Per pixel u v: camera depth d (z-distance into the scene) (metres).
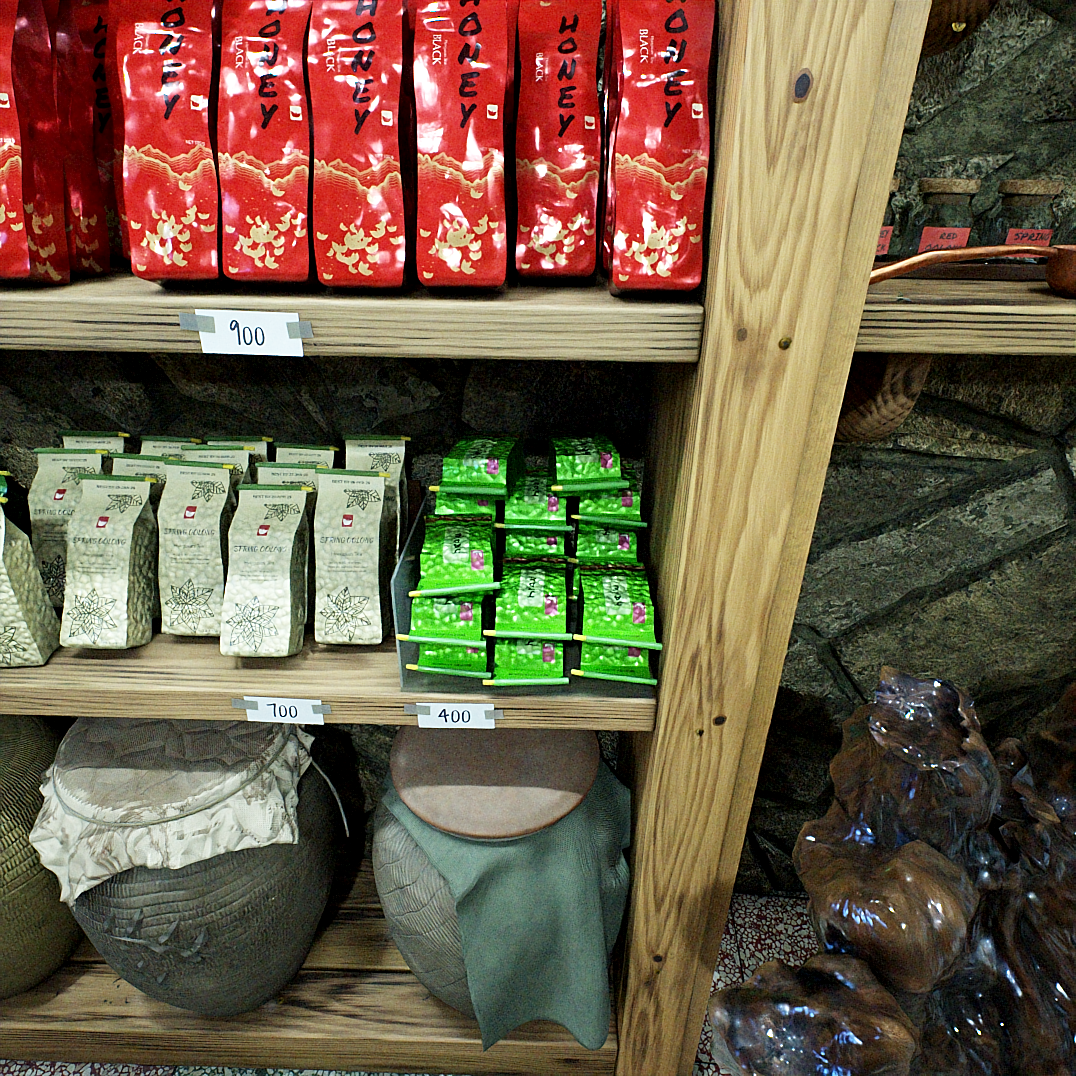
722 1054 0.469
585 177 0.582
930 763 0.482
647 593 0.718
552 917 0.828
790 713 1.124
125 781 0.804
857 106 0.460
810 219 0.492
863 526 0.982
